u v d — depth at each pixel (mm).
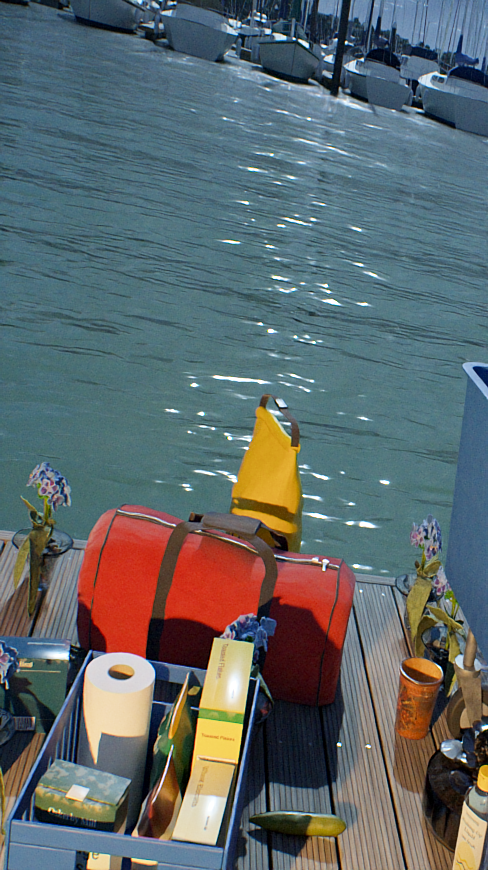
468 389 1941
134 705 1589
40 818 1364
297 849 1728
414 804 1913
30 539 2128
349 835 1791
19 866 1318
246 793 1820
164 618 2012
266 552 2066
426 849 1810
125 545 2027
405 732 2093
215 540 2101
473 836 1656
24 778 1712
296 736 2007
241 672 1607
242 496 2376
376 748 2039
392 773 1980
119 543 2027
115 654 1658
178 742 1574
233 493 2418
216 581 2025
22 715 1800
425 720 2092
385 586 2682
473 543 1863
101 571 2001
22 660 1771
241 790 1593
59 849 1319
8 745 1773
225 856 1351
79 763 1620
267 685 2059
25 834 1307
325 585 2087
